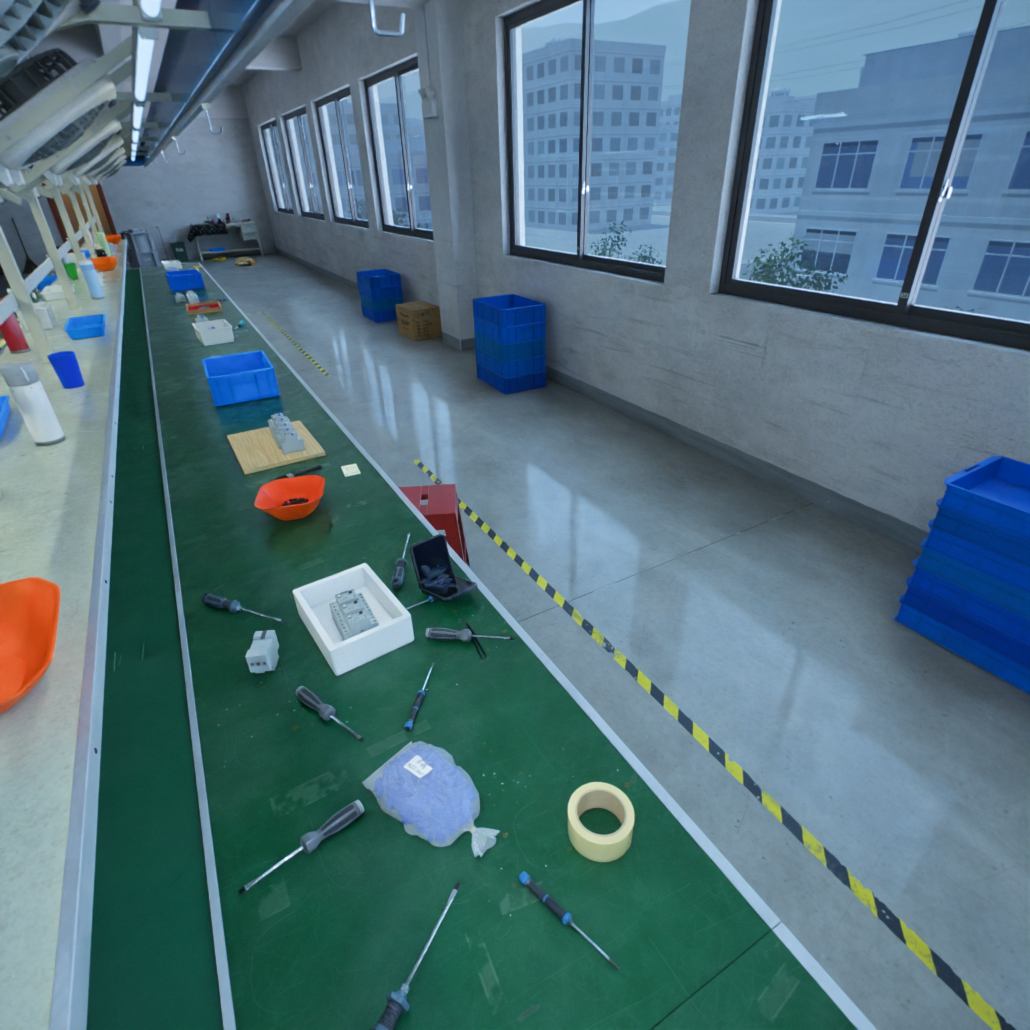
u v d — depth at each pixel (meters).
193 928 0.848
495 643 1.342
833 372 3.022
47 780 0.678
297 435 2.308
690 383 3.911
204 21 1.128
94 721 0.761
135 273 7.069
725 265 3.507
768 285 3.302
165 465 2.240
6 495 1.310
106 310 3.206
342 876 0.905
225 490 2.045
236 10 0.917
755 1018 0.740
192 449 2.366
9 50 0.671
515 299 5.314
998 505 2.023
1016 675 2.126
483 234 5.769
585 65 4.076
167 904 0.877
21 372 1.463
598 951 0.808
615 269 4.357
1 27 0.631
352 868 0.915
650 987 0.771
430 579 1.520
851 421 3.010
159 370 3.379
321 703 1.175
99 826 0.987
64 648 0.871
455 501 2.540
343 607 1.347
